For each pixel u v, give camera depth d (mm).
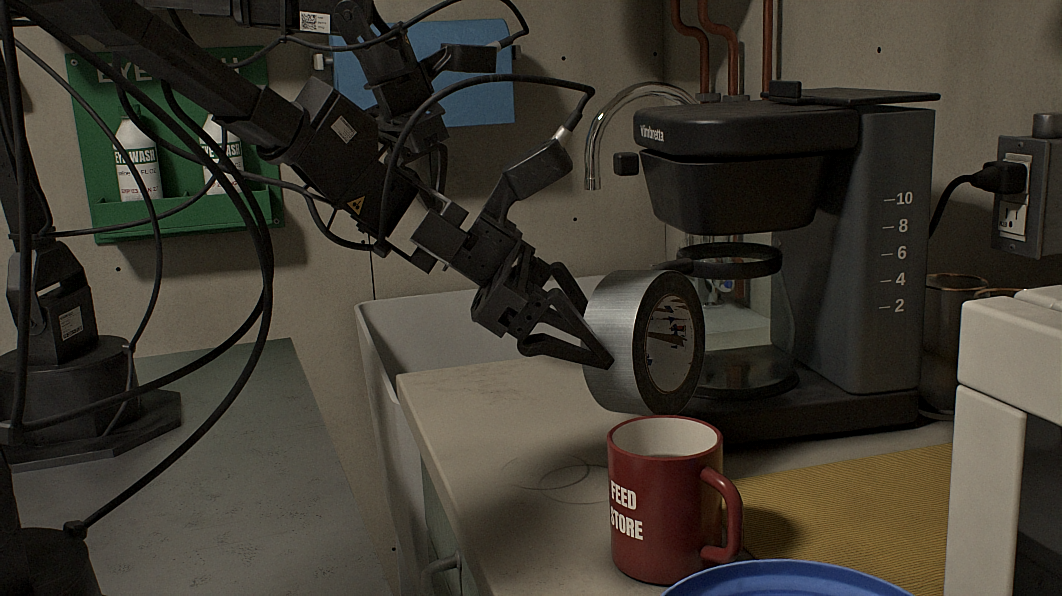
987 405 416
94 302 1623
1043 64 934
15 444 513
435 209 989
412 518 1267
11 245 1570
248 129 645
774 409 895
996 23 986
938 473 831
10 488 516
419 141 887
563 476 866
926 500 784
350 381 1772
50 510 826
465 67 941
